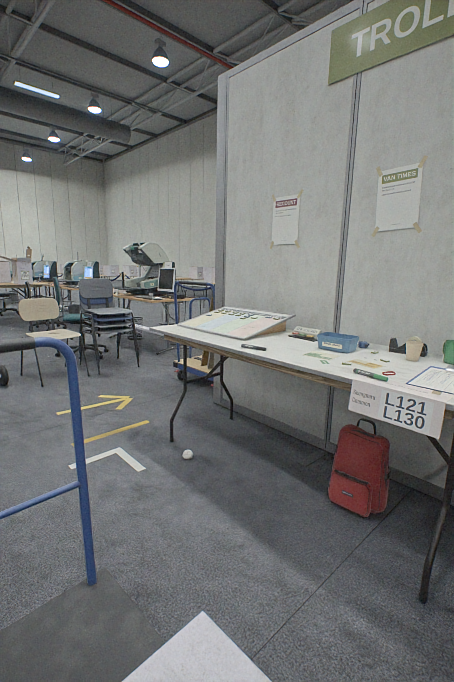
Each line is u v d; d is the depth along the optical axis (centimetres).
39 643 90.3
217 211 274.3
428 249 171.4
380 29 174.0
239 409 284.3
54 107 1511.0
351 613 120.9
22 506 91.1
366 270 194.9
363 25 179.5
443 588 131.1
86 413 279.1
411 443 188.8
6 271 717.9
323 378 139.8
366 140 186.3
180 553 144.8
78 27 1201.5
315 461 215.9
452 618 119.8
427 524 164.1
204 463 211.4
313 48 201.4
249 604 123.4
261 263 249.1
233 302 274.5
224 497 180.5
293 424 246.0
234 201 260.5
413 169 171.5
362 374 132.4
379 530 159.7
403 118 172.3
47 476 195.4
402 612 121.6
